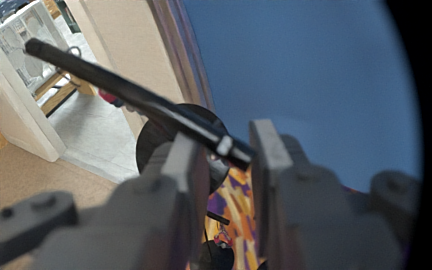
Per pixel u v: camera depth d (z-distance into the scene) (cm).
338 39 19.9
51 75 218.2
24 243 5.2
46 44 8.6
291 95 29.6
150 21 62.4
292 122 32.1
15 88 174.6
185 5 32.2
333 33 19.9
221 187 41.4
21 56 207.2
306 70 25.7
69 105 249.3
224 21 29.9
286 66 27.6
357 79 20.6
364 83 20.0
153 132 18.4
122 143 188.3
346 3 16.5
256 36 28.0
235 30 29.7
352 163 27.1
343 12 17.4
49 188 190.4
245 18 27.4
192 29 34.1
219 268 33.2
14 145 245.5
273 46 27.2
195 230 6.3
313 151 31.9
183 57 35.2
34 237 5.3
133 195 5.4
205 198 8.1
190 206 6.2
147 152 18.4
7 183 214.2
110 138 196.8
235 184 40.5
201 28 33.2
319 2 19.0
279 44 26.4
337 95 24.0
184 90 39.6
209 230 37.9
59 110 251.0
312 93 26.9
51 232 5.4
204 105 39.5
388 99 18.1
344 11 17.3
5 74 168.4
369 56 17.7
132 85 7.3
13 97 176.6
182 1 31.8
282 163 5.1
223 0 27.8
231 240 28.1
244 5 26.3
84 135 211.7
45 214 5.5
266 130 6.9
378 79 18.1
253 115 36.8
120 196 5.5
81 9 74.7
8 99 176.1
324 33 20.8
